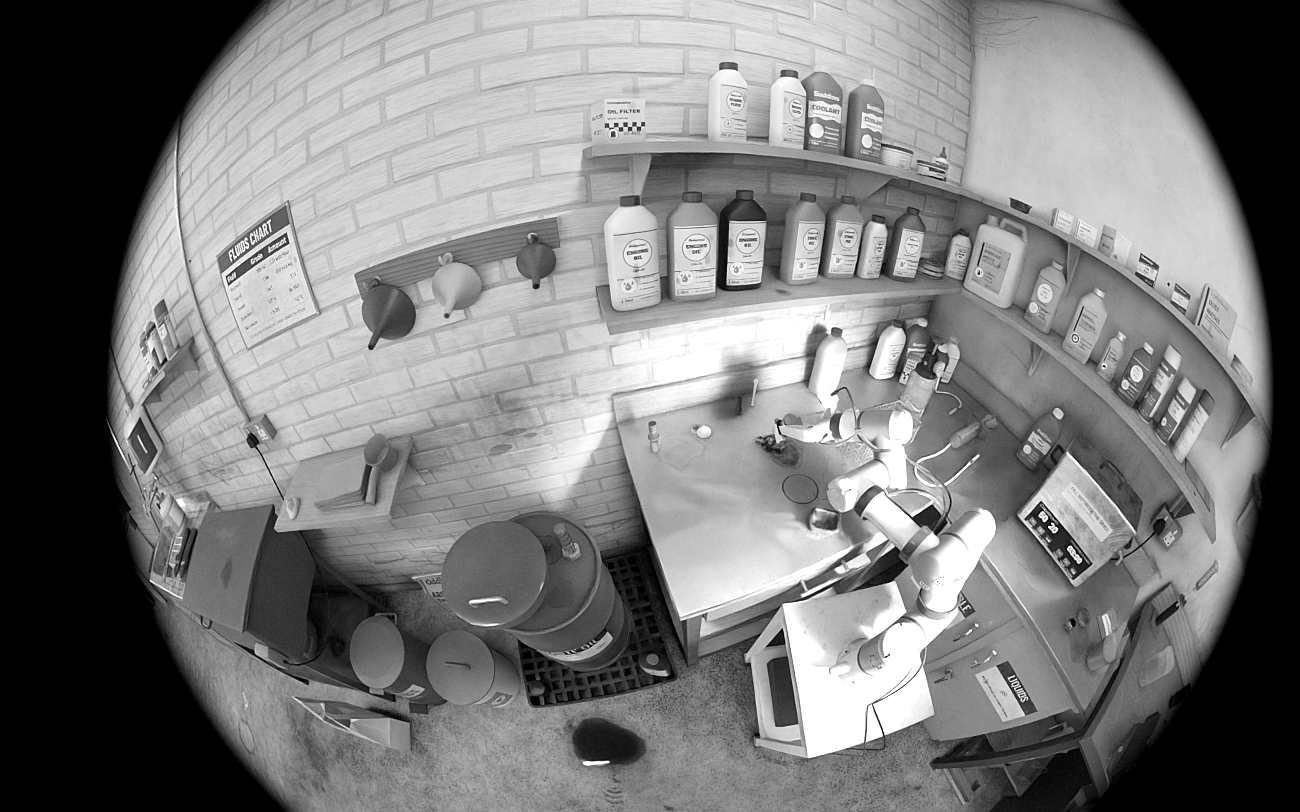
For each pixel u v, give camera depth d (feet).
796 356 3.960
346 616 2.976
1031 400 3.018
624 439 3.326
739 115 1.895
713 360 3.602
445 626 3.916
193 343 0.954
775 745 2.136
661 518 2.657
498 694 2.887
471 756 2.380
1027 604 1.677
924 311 4.316
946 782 1.804
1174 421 0.947
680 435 3.374
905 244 2.837
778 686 2.893
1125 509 1.226
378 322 1.937
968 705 2.052
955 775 1.778
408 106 1.356
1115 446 1.866
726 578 2.261
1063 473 1.842
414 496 3.271
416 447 2.948
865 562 3.467
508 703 3.157
